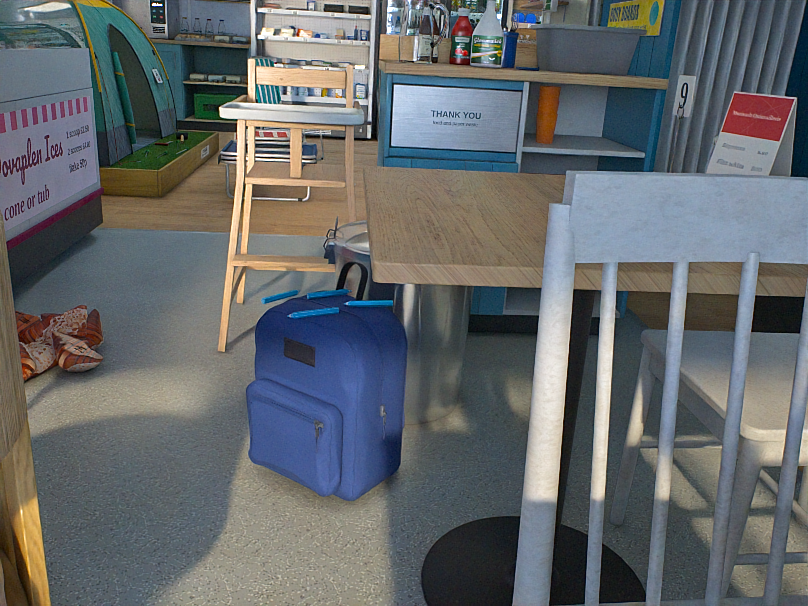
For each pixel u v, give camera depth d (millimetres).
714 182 640
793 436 707
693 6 3107
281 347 1627
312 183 2324
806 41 3793
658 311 3057
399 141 2406
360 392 1551
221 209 4381
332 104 7750
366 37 7772
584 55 2476
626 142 2661
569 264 630
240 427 1946
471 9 7702
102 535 1499
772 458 1157
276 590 1378
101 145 4584
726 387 1257
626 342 2699
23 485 658
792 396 706
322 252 3614
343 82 2545
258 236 3834
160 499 1626
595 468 686
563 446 1292
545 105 2531
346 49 8188
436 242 926
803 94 3805
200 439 1877
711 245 661
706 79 3224
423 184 1316
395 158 2406
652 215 637
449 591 1385
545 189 1341
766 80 3242
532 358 2505
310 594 1373
